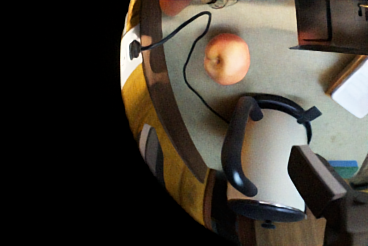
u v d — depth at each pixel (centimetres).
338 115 37.2
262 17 27.3
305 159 6.9
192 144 36.4
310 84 33.3
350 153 43.7
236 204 14.6
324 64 31.9
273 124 27.7
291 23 28.3
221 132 36.3
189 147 34.1
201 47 27.8
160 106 23.9
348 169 42.2
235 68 23.0
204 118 34.2
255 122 27.5
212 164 42.1
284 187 18.7
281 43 29.5
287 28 28.6
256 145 23.3
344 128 39.1
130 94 12.7
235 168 14.2
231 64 22.4
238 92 32.4
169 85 28.8
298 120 31.6
